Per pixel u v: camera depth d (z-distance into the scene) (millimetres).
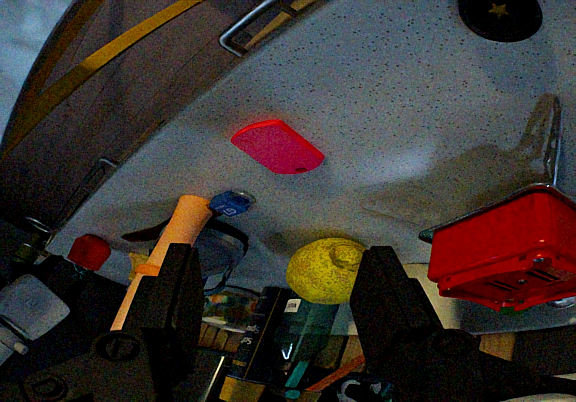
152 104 1390
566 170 185
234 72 187
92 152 1870
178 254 96
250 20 264
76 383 55
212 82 214
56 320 444
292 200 297
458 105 170
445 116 180
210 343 723
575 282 166
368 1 130
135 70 1225
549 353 270
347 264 292
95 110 1506
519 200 166
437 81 161
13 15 140
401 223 290
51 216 3349
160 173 308
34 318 414
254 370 448
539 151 180
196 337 95
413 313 76
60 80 440
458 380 57
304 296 317
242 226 367
